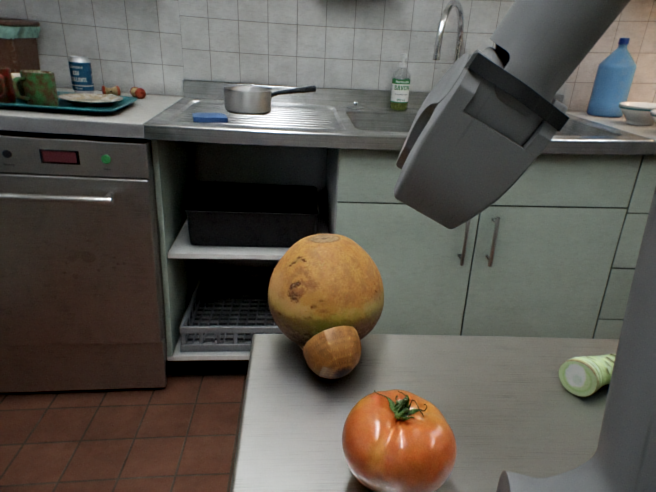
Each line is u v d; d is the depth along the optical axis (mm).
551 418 482
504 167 418
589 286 1875
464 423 468
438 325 1895
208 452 1646
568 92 2200
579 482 221
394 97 2068
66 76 2055
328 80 2115
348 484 400
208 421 1768
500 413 483
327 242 527
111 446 1661
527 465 429
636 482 200
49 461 1606
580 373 508
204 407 1829
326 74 2106
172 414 1793
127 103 1721
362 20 2046
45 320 1744
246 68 2079
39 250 1657
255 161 2203
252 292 2338
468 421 470
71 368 1837
